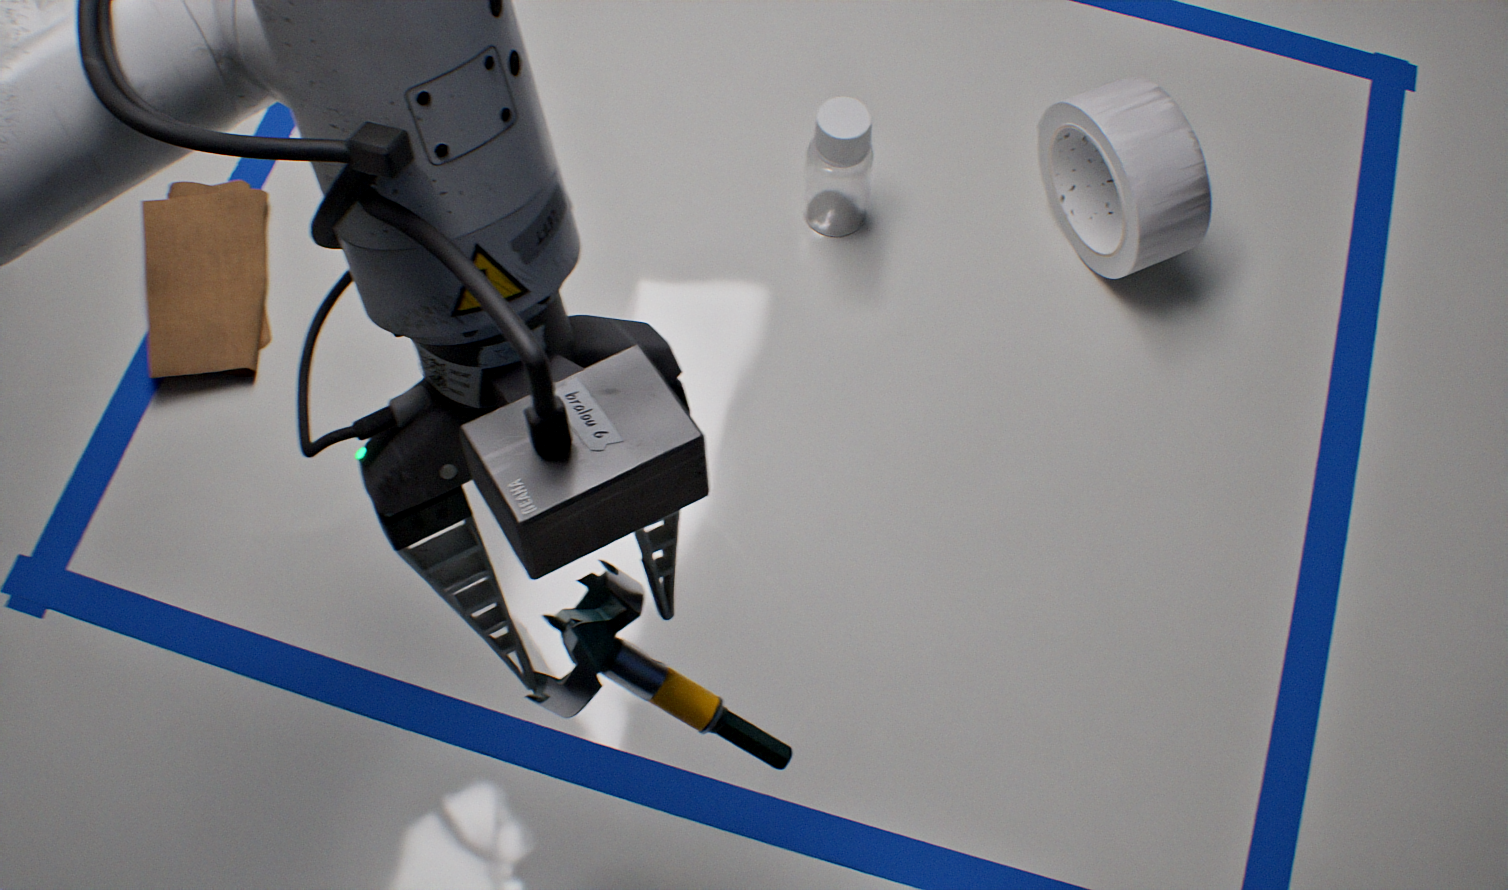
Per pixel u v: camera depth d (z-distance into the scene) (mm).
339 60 508
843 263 1022
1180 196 946
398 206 529
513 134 543
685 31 1106
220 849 849
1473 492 957
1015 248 1030
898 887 847
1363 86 1098
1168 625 916
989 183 1053
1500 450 971
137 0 563
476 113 529
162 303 980
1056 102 1084
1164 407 980
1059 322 1006
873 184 1050
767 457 960
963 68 1096
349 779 868
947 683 899
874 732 886
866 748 881
